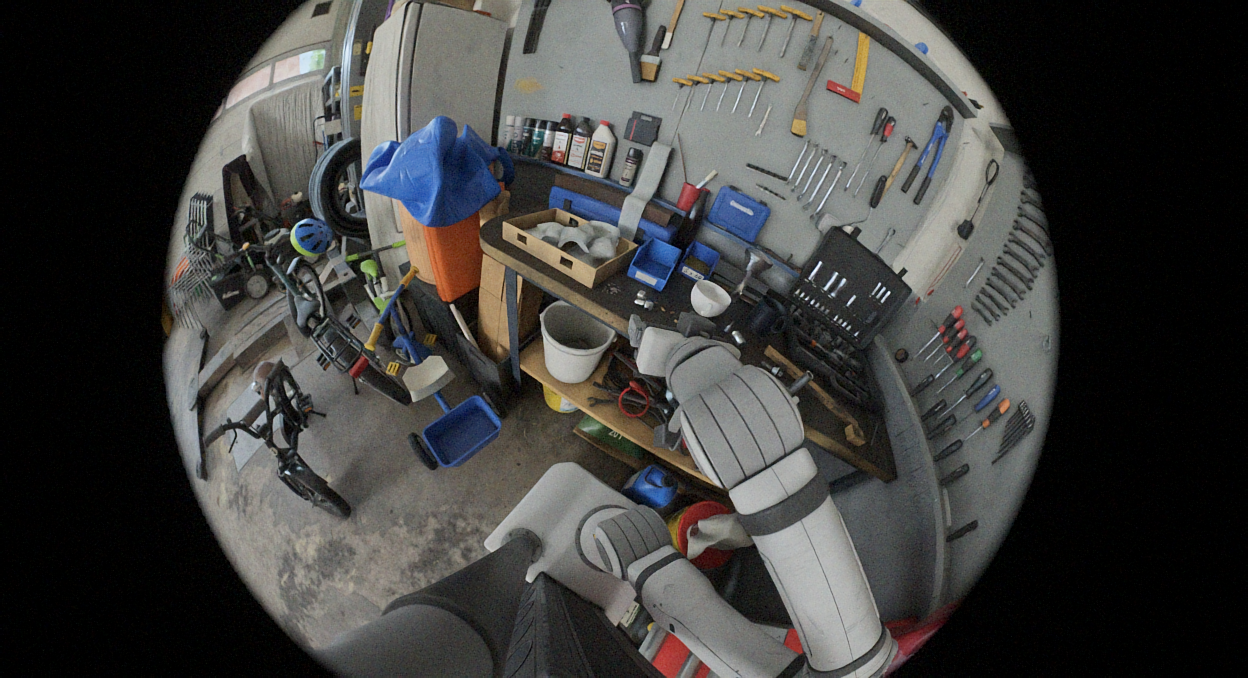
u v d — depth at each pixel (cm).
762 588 51.8
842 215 61.1
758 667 6.8
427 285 94.4
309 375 80.4
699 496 98.2
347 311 118.2
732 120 63.2
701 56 52.9
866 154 45.0
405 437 86.2
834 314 73.2
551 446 106.5
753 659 8.0
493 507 79.7
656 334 23.8
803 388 51.2
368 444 76.1
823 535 7.5
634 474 102.2
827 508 8.3
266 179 81.1
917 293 54.0
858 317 68.2
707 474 13.0
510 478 90.7
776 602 41.8
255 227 89.7
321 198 65.8
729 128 65.4
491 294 93.3
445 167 63.3
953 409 25.5
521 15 58.9
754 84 51.8
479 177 66.2
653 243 72.9
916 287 54.7
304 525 35.1
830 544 7.1
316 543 33.6
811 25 27.0
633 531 30.9
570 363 86.1
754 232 77.8
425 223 56.4
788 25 31.4
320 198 65.3
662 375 25.0
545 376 97.7
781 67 43.5
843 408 49.6
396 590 40.0
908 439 38.8
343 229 89.0
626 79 68.7
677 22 46.8
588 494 50.7
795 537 8.2
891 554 21.8
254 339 60.8
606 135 80.8
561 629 14.1
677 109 69.1
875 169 45.7
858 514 41.4
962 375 25.5
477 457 92.5
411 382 83.7
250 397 48.4
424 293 93.6
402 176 48.8
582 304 56.1
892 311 58.3
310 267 84.6
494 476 89.1
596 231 73.9
